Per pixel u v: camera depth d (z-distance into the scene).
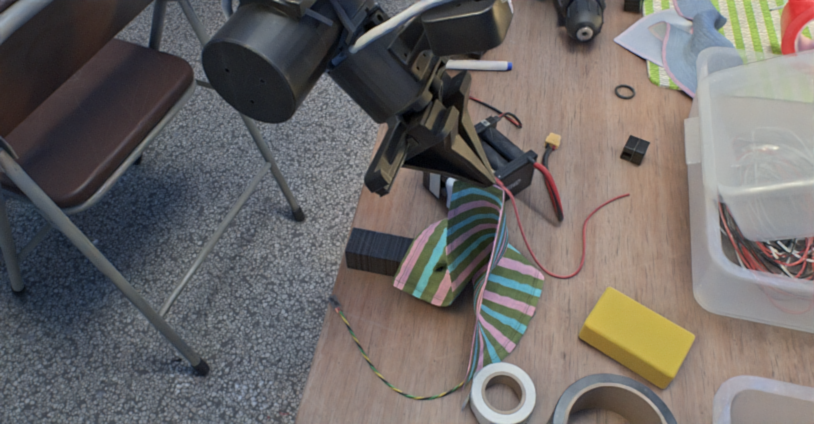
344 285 0.617
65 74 0.973
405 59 0.412
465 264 0.562
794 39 0.765
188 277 1.229
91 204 1.044
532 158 0.652
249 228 1.545
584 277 0.622
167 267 1.477
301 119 1.771
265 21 0.351
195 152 1.696
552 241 0.648
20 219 1.561
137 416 1.265
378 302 0.606
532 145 0.729
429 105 0.424
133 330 1.379
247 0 0.361
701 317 0.596
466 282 0.574
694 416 0.539
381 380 0.559
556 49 0.833
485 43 0.372
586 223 0.659
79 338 1.368
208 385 1.304
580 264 0.624
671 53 0.811
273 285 1.448
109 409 1.274
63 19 0.866
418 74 0.417
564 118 0.756
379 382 0.557
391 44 0.407
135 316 1.400
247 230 1.541
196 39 1.984
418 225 0.661
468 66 0.801
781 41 0.774
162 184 1.629
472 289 0.614
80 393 1.294
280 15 0.355
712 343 0.580
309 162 1.674
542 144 0.730
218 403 1.281
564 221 0.664
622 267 0.629
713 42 0.768
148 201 1.595
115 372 1.321
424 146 0.425
